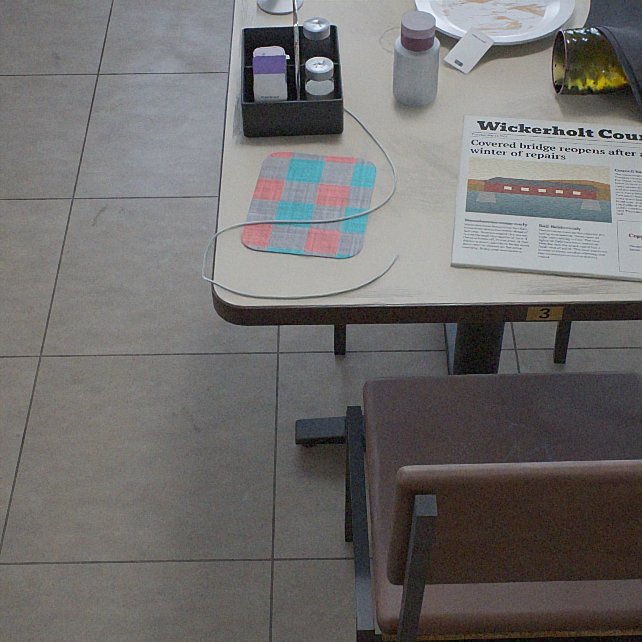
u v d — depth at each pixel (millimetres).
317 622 1899
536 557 1213
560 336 2223
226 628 1894
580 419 1594
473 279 1363
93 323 2348
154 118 2790
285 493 2067
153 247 2493
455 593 1419
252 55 1648
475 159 1498
